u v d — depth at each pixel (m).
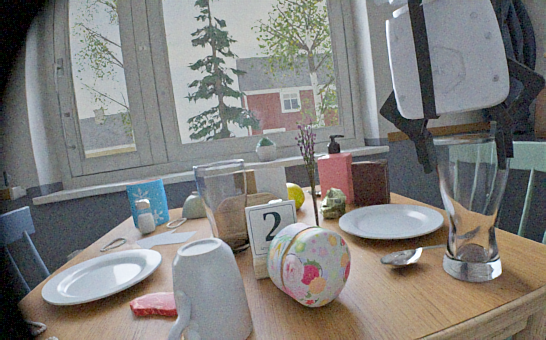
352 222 0.526
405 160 1.270
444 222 0.503
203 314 0.237
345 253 0.303
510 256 0.345
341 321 0.274
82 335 0.275
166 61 1.125
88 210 0.982
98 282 0.395
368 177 0.653
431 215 0.504
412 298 0.295
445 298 0.285
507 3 1.011
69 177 1.078
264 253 0.391
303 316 0.289
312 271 0.275
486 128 1.348
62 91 1.032
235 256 0.468
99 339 0.269
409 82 0.257
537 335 0.318
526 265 0.316
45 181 0.961
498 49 0.204
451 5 0.207
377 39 1.165
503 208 1.353
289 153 1.292
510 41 1.040
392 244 0.440
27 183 0.910
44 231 0.946
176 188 1.052
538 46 1.023
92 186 1.049
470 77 0.223
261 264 0.376
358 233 0.457
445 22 0.215
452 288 0.301
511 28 1.047
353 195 0.745
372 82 1.201
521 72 0.215
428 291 0.303
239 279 0.267
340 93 1.319
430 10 0.218
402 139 1.241
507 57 0.217
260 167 1.088
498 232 0.424
